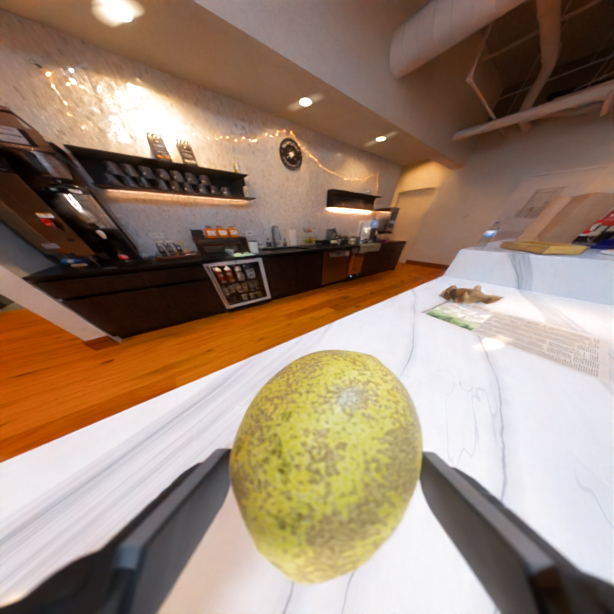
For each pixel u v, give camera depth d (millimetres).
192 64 1112
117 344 1472
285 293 2353
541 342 458
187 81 1243
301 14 1002
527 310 632
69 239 1083
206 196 1644
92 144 1175
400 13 1261
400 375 356
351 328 520
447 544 167
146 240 1625
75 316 1218
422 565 157
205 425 267
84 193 1051
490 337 478
